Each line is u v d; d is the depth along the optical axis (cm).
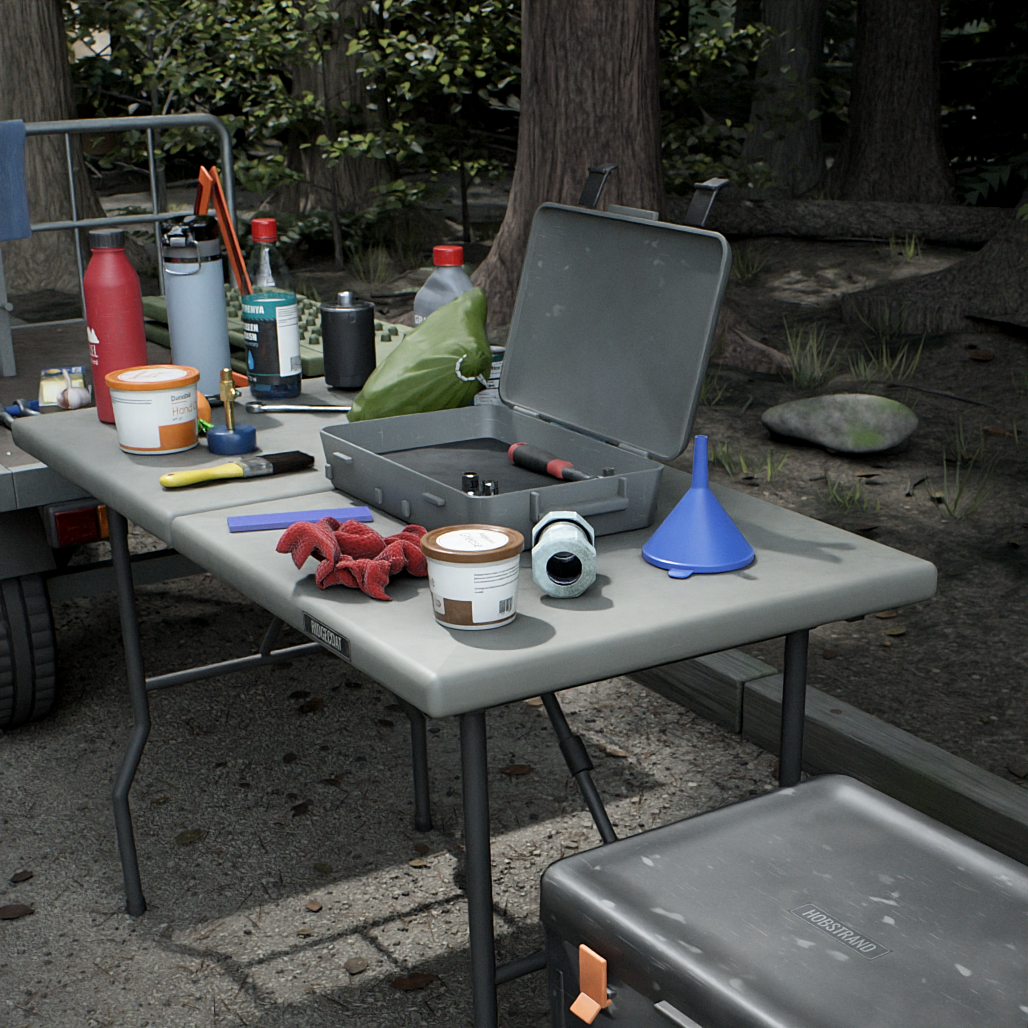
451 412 198.1
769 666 319.0
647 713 325.6
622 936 133.2
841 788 157.6
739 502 189.5
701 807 289.3
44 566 282.5
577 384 191.1
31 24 741.7
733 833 149.0
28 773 292.0
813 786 157.4
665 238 178.4
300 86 825.4
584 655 147.3
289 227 791.2
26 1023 221.4
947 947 132.6
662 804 289.7
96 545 411.3
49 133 337.2
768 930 133.9
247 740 307.7
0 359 302.5
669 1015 128.8
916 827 151.1
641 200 594.2
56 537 247.6
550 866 141.7
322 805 284.6
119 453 202.3
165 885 257.6
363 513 178.4
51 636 289.0
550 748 309.1
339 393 234.9
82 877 258.8
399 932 247.7
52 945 240.3
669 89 808.4
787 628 161.7
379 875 263.1
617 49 567.5
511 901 256.8
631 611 154.8
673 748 311.1
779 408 490.9
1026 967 130.3
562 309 192.8
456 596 147.0
